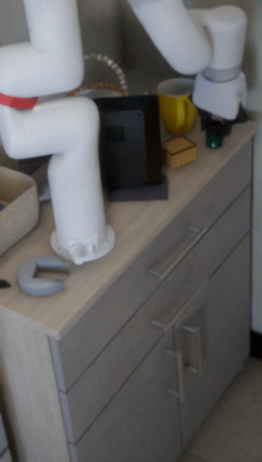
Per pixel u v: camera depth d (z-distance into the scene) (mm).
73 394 1450
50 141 1334
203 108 1664
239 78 1574
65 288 1411
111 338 1514
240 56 1529
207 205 1709
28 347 1424
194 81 1759
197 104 1668
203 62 1457
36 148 1342
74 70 1297
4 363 1514
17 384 1524
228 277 1917
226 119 1648
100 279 1417
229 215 1821
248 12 1720
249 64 1784
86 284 1412
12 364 1496
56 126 1325
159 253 1585
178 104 1701
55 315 1359
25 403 1543
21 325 1400
